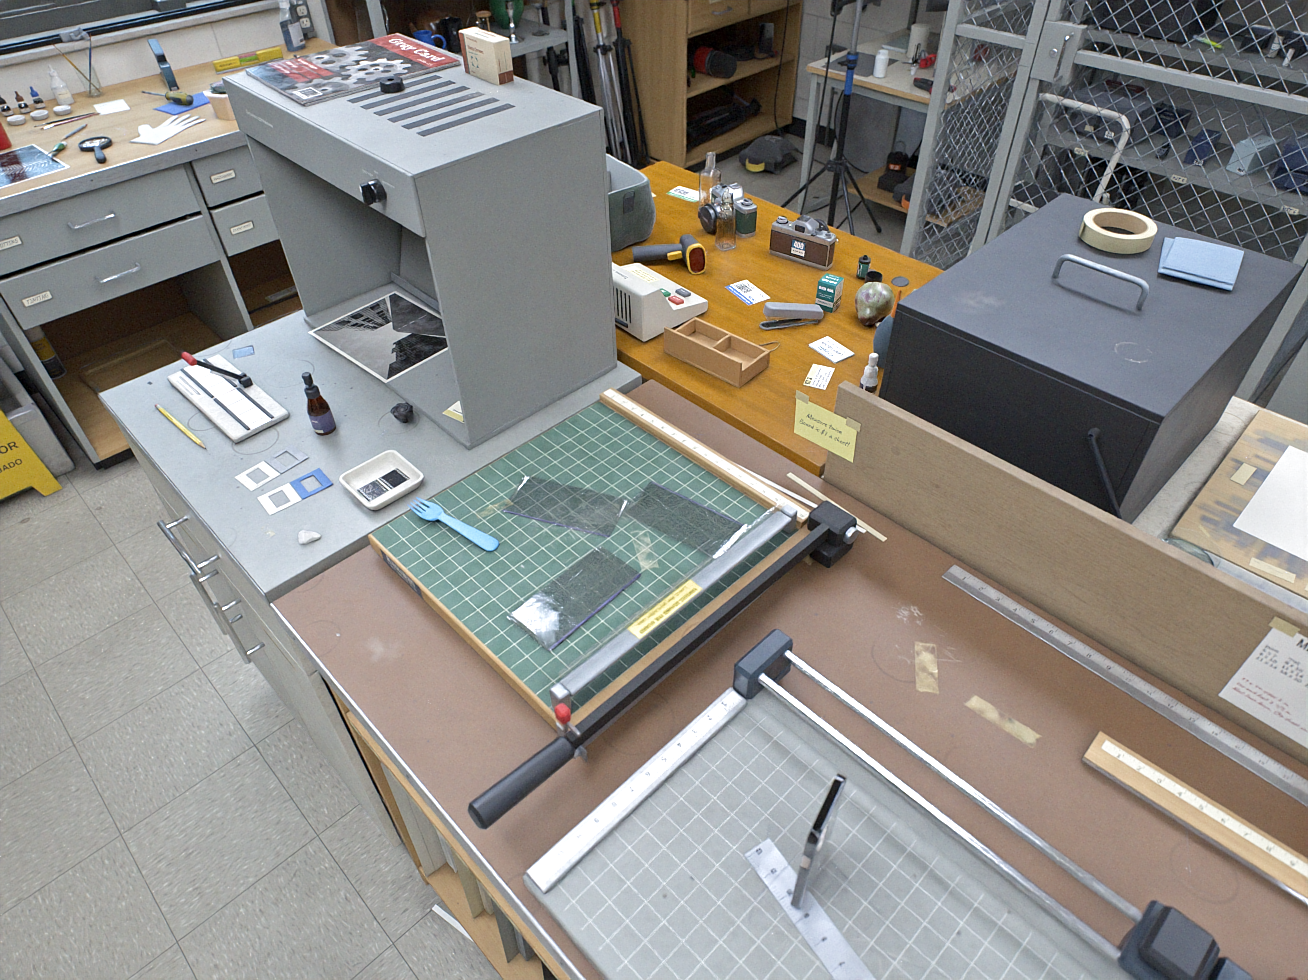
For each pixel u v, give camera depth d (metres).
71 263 2.335
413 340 1.614
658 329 1.619
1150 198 3.568
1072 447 1.092
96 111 2.592
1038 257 1.265
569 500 1.245
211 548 1.429
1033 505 1.065
